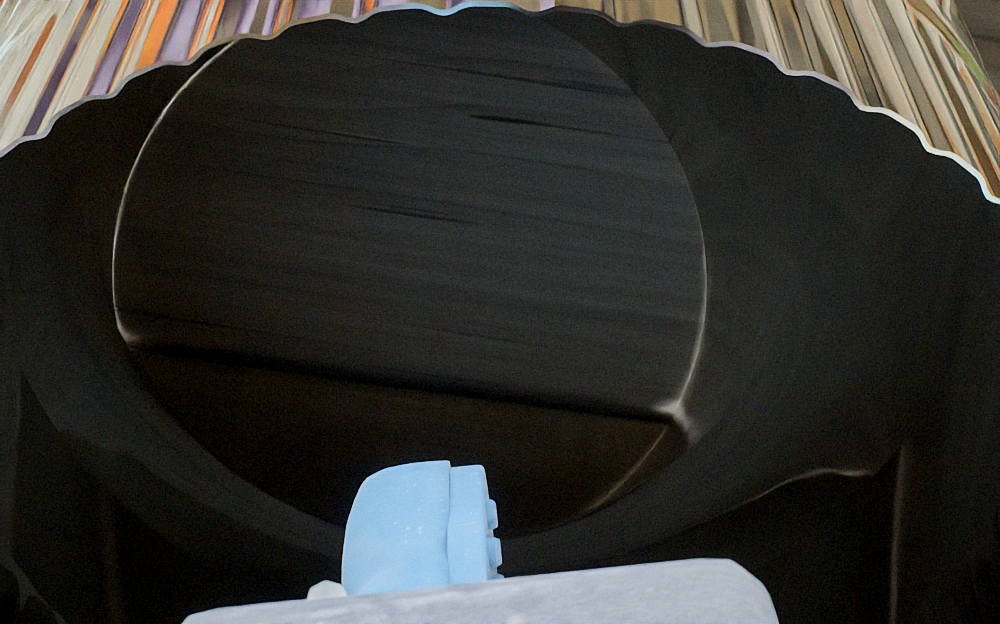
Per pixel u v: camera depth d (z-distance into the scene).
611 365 0.477
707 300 0.482
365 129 0.485
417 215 0.481
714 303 0.474
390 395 0.468
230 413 0.462
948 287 0.301
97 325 0.340
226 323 0.468
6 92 0.202
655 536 0.336
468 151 0.487
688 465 0.364
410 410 0.467
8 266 0.296
